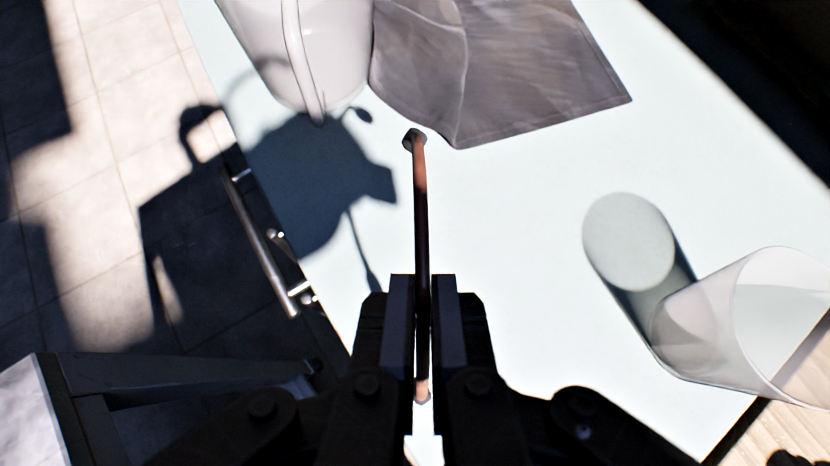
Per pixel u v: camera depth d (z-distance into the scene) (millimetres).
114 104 1222
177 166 1143
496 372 79
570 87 349
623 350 257
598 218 299
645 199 308
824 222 306
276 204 289
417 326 112
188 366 369
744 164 327
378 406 70
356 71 345
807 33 385
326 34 362
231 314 975
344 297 264
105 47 1326
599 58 365
